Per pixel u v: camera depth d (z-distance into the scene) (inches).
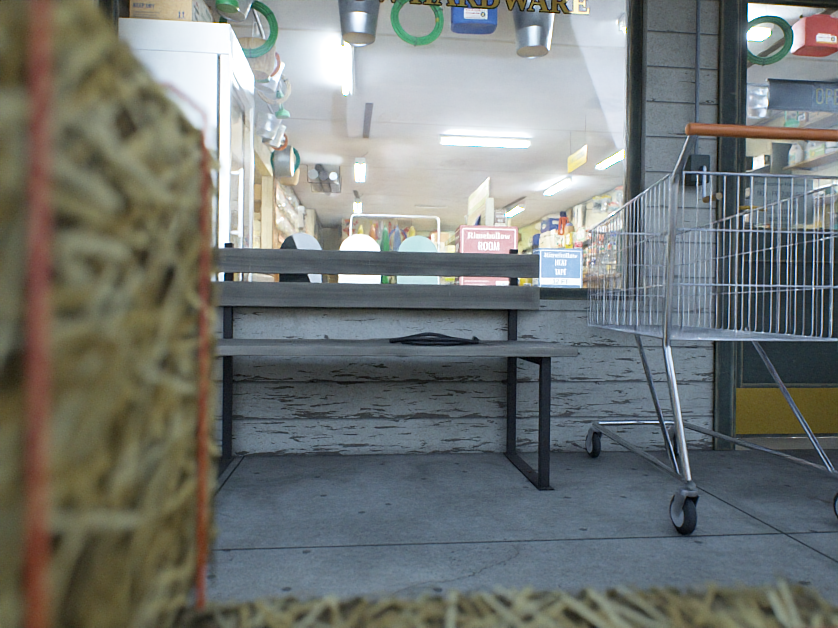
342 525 62.60
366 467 85.19
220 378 90.36
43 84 6.86
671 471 63.87
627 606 18.00
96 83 8.73
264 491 73.68
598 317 96.37
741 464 89.34
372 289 89.28
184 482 14.33
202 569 15.49
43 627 6.93
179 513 13.66
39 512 6.89
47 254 7.37
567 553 56.14
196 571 15.50
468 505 69.39
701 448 98.34
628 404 97.00
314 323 91.74
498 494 73.61
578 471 84.43
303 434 91.69
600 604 17.64
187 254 13.74
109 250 9.14
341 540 58.60
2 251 6.49
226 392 88.17
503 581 50.24
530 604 17.58
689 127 58.55
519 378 95.11
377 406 92.83
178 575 13.63
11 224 6.66
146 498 11.55
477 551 56.35
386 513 66.38
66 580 8.29
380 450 92.92
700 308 98.14
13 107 6.28
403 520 64.28
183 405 14.20
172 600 13.06
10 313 6.79
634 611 17.71
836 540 60.12
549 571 52.25
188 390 14.27
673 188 62.11
